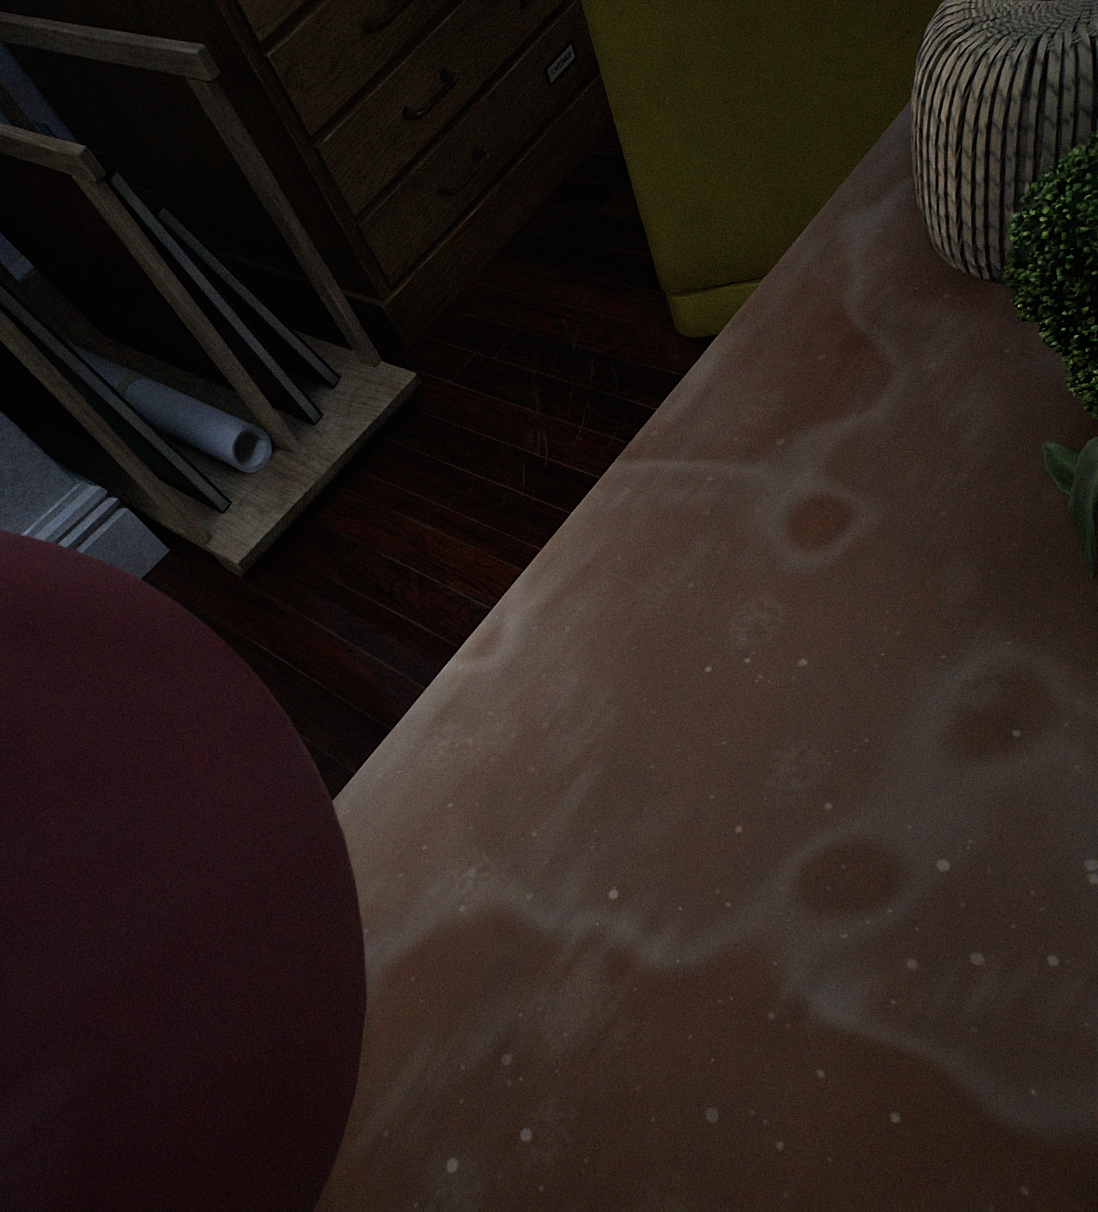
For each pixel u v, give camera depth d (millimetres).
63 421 1790
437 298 1787
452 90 1681
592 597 335
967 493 310
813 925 255
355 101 1575
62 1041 58
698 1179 234
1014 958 238
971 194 326
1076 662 271
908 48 1193
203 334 1459
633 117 1299
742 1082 241
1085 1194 212
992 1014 233
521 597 345
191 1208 68
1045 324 242
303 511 1628
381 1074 270
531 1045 261
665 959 262
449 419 1642
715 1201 230
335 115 1559
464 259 1801
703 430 361
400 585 1470
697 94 1266
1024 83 299
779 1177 229
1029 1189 215
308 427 1655
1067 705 266
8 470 1491
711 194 1359
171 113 1696
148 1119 64
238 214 1818
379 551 1524
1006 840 252
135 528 1627
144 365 1913
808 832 268
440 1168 252
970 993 236
